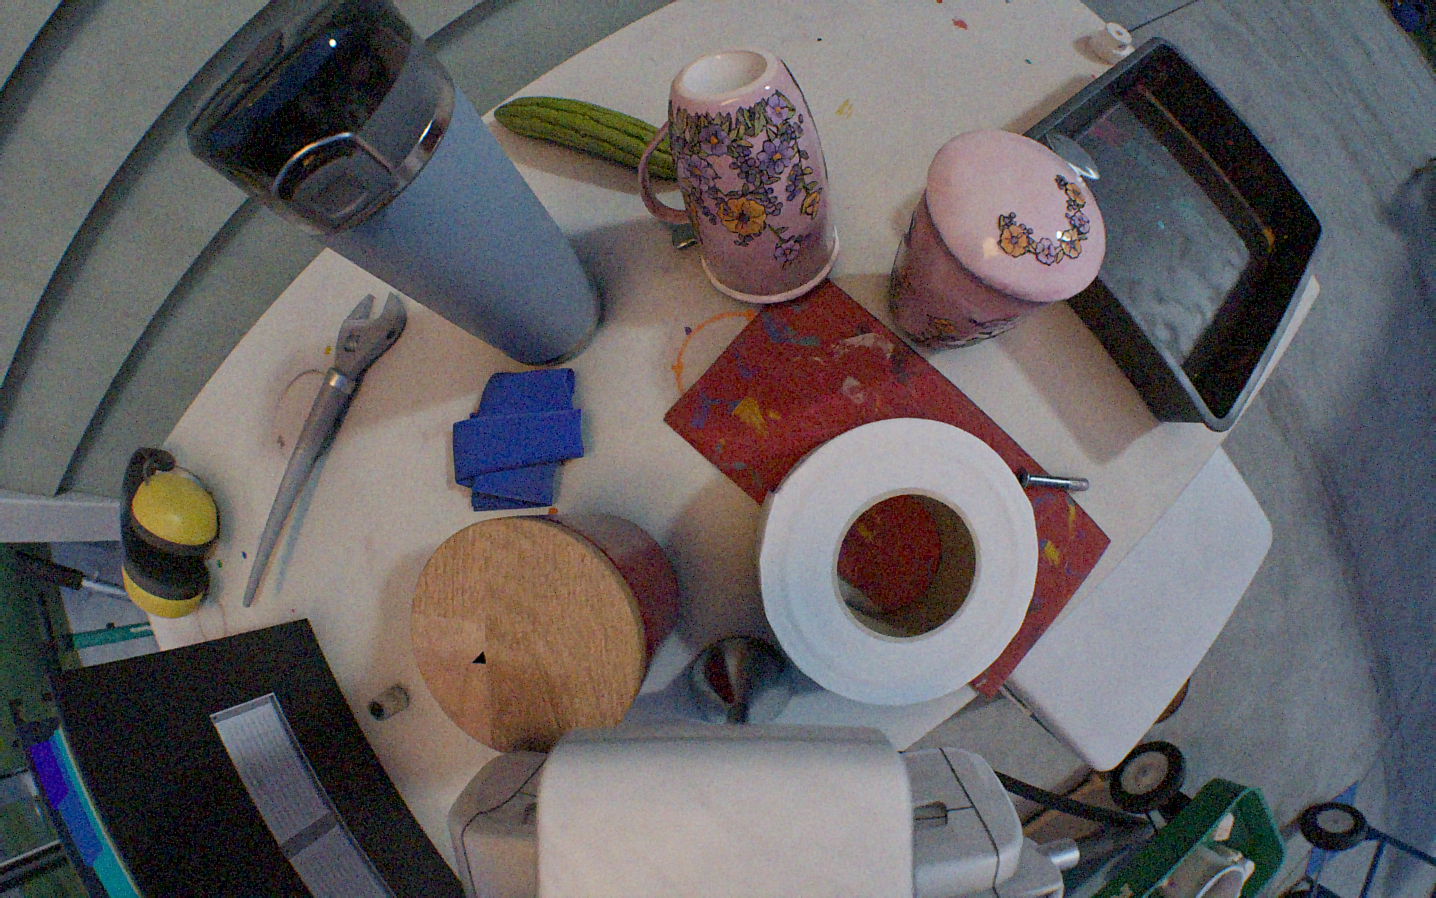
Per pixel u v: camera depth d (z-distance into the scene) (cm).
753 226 24.9
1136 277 31.5
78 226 19.2
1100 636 62.2
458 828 12.0
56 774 12.1
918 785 15.5
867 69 35.1
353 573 33.1
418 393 34.3
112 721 13.9
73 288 22.1
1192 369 30.5
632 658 19.4
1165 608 61.6
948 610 25.9
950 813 13.5
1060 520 30.3
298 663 29.7
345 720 30.8
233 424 35.5
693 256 34.0
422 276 18.2
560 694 19.4
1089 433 31.0
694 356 33.2
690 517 32.1
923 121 34.3
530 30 37.2
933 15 35.6
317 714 28.7
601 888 6.4
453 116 14.2
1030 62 34.5
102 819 10.3
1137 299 31.3
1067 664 62.1
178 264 29.6
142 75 16.5
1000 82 34.4
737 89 19.3
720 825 6.8
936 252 20.9
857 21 35.8
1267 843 58.8
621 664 19.4
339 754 28.3
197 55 18.7
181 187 25.4
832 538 25.6
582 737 8.3
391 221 14.5
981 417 31.5
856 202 33.8
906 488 25.7
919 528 30.9
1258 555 60.8
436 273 18.4
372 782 29.4
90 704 13.1
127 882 11.4
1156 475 30.3
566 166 35.6
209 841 15.3
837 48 35.5
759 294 30.3
